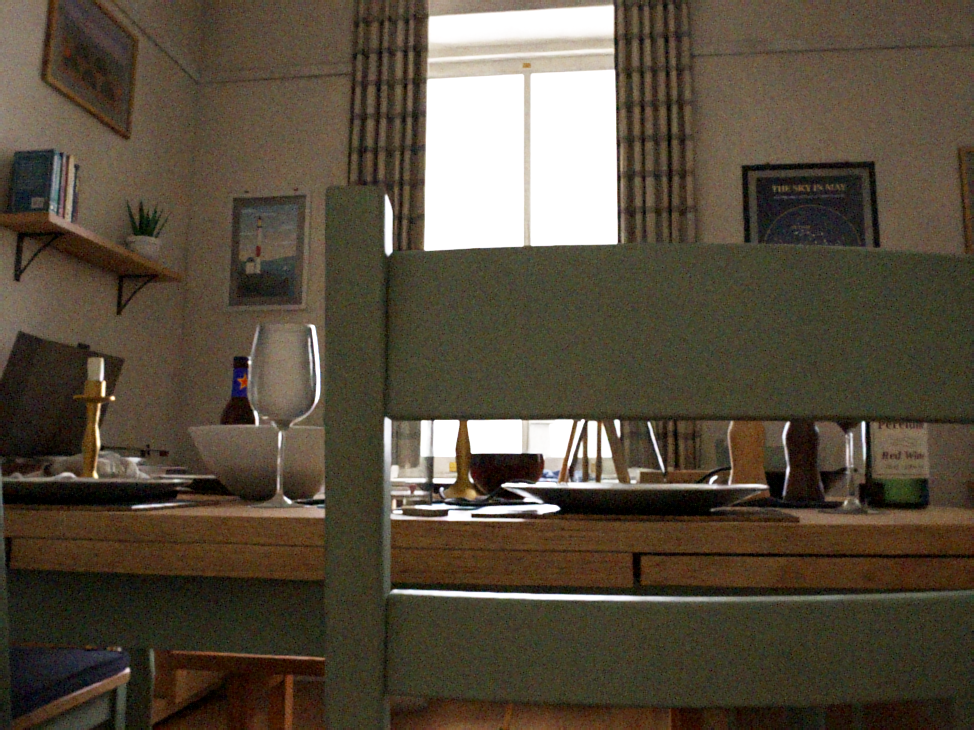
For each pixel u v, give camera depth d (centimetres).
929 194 322.5
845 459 314.4
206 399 350.0
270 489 117.7
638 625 38.6
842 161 328.5
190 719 272.9
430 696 39.7
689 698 38.2
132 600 87.0
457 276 39.6
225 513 82.2
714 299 38.2
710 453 321.1
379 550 39.6
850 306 38.5
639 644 38.5
